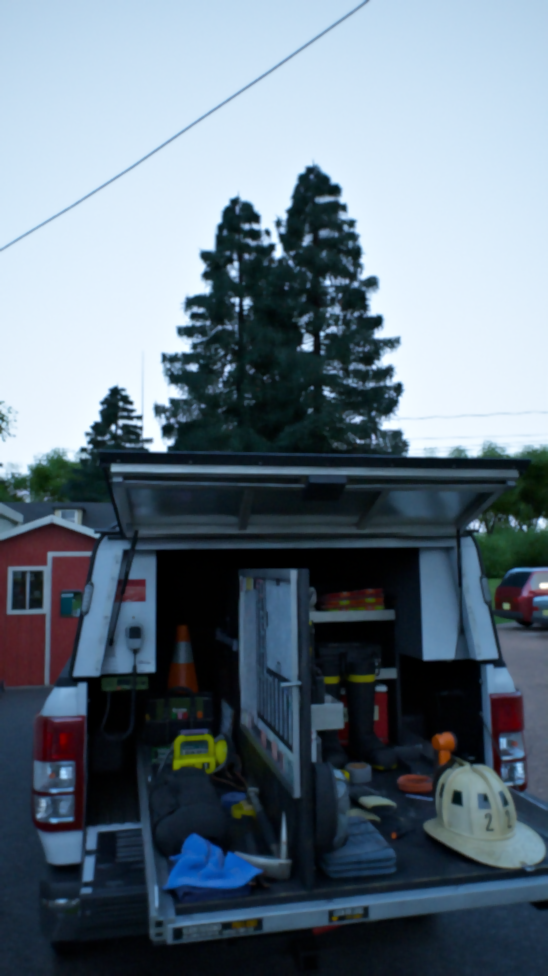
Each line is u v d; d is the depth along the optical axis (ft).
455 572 10.120
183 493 8.402
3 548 38.918
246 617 8.700
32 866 14.968
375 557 11.909
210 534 9.043
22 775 21.636
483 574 10.043
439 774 7.448
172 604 15.860
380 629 11.477
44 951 11.621
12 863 15.135
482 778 6.945
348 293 99.899
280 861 6.155
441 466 8.488
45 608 38.959
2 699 34.498
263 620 7.620
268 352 93.155
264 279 104.223
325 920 5.792
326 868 6.187
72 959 11.371
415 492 8.924
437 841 6.988
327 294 105.018
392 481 8.606
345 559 13.500
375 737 9.837
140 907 7.020
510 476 8.638
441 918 12.530
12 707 32.441
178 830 6.691
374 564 11.952
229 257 104.115
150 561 9.393
